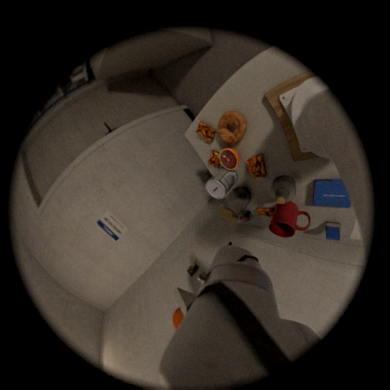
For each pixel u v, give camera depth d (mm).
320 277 117
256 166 227
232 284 55
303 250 208
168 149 839
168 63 396
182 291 243
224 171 291
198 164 1020
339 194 75
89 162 515
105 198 617
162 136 795
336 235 94
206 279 80
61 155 383
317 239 184
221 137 224
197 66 381
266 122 135
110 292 619
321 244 163
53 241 356
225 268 74
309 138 62
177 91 735
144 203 779
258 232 404
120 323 375
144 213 785
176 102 877
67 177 424
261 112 125
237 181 331
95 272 565
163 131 792
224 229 616
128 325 347
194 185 1013
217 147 281
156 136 767
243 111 149
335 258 95
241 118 153
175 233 943
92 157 521
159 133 776
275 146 160
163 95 779
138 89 614
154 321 334
